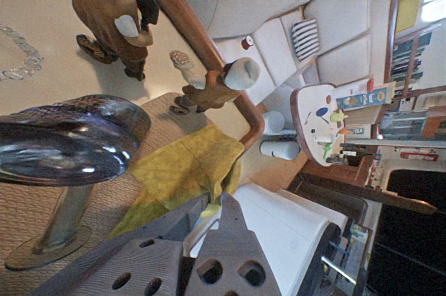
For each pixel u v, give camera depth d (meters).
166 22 0.135
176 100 0.142
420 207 1.374
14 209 0.094
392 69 1.186
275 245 0.819
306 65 1.310
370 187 1.648
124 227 0.118
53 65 0.096
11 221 0.094
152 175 0.130
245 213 1.127
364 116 1.364
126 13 0.059
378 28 0.993
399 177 1.864
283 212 0.966
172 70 0.144
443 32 0.950
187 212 0.068
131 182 0.134
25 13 0.087
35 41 0.090
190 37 0.141
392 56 1.076
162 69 0.138
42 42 0.092
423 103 1.262
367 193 1.723
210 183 0.098
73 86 0.103
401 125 2.666
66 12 0.096
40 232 0.102
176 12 0.125
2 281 0.095
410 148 1.768
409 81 1.160
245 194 1.313
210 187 0.095
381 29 0.989
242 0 0.453
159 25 0.131
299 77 1.139
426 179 1.664
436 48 1.022
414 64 1.090
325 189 2.343
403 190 1.716
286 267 0.708
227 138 0.169
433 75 1.144
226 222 0.058
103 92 0.114
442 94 1.145
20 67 0.088
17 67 0.088
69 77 0.102
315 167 2.267
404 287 1.158
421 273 1.163
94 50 0.098
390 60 1.097
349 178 1.824
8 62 0.086
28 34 0.088
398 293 1.152
